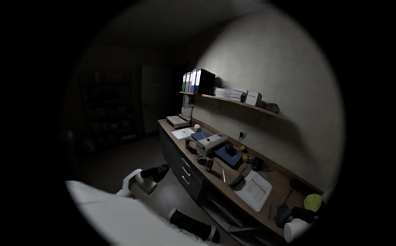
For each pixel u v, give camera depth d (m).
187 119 1.289
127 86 1.513
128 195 0.186
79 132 0.870
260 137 0.765
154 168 0.336
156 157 1.637
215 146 0.790
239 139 0.968
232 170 0.623
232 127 1.015
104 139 1.279
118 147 1.545
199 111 1.436
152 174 0.308
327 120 0.237
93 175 0.698
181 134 1.049
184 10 0.455
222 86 0.990
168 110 2.464
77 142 0.846
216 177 0.548
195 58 1.221
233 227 0.543
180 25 0.758
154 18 0.517
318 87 0.249
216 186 0.481
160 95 2.033
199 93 0.954
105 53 0.741
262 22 0.342
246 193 0.425
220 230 0.613
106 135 1.298
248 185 0.484
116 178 0.904
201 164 0.650
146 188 0.249
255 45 0.528
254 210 0.316
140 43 1.112
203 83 0.925
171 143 1.032
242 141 0.940
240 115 0.901
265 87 0.620
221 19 0.579
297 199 0.296
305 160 0.411
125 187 0.200
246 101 0.615
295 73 0.370
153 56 1.568
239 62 0.730
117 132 1.739
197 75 0.874
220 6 0.364
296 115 0.459
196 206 0.909
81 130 0.910
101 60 0.758
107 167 0.985
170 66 2.024
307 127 0.392
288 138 0.542
